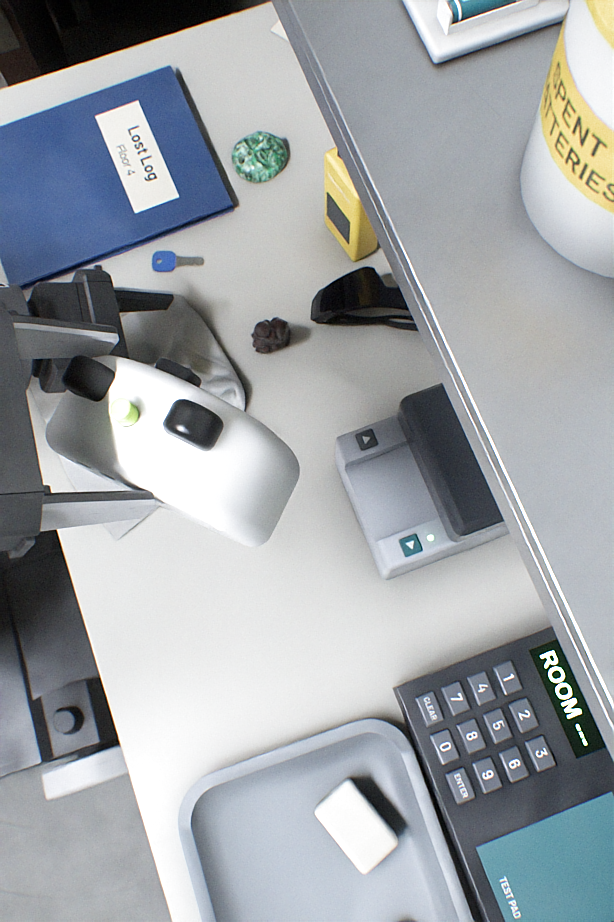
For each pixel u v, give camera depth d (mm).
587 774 665
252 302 844
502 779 665
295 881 697
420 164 400
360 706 736
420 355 824
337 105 410
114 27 2085
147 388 428
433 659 745
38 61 1050
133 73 921
